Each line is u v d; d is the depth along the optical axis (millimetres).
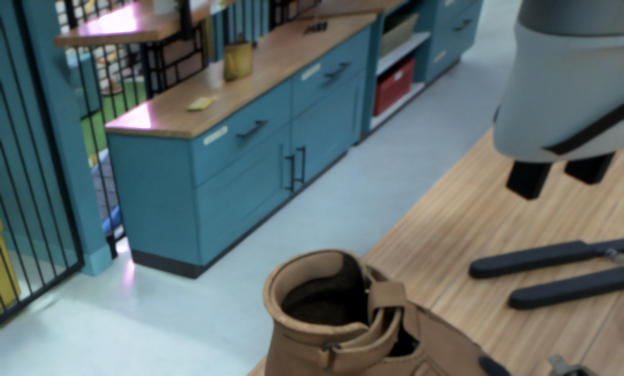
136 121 2066
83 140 2168
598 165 303
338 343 267
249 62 2165
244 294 2107
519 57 275
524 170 309
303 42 2375
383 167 2653
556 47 257
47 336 2172
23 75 2049
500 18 3911
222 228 2196
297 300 321
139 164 2110
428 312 302
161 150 2000
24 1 1852
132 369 1907
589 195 437
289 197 2574
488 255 407
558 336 335
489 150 526
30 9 1852
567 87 264
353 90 2563
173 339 1987
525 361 325
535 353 328
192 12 1643
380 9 2504
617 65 255
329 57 2327
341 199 2508
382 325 291
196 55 2440
